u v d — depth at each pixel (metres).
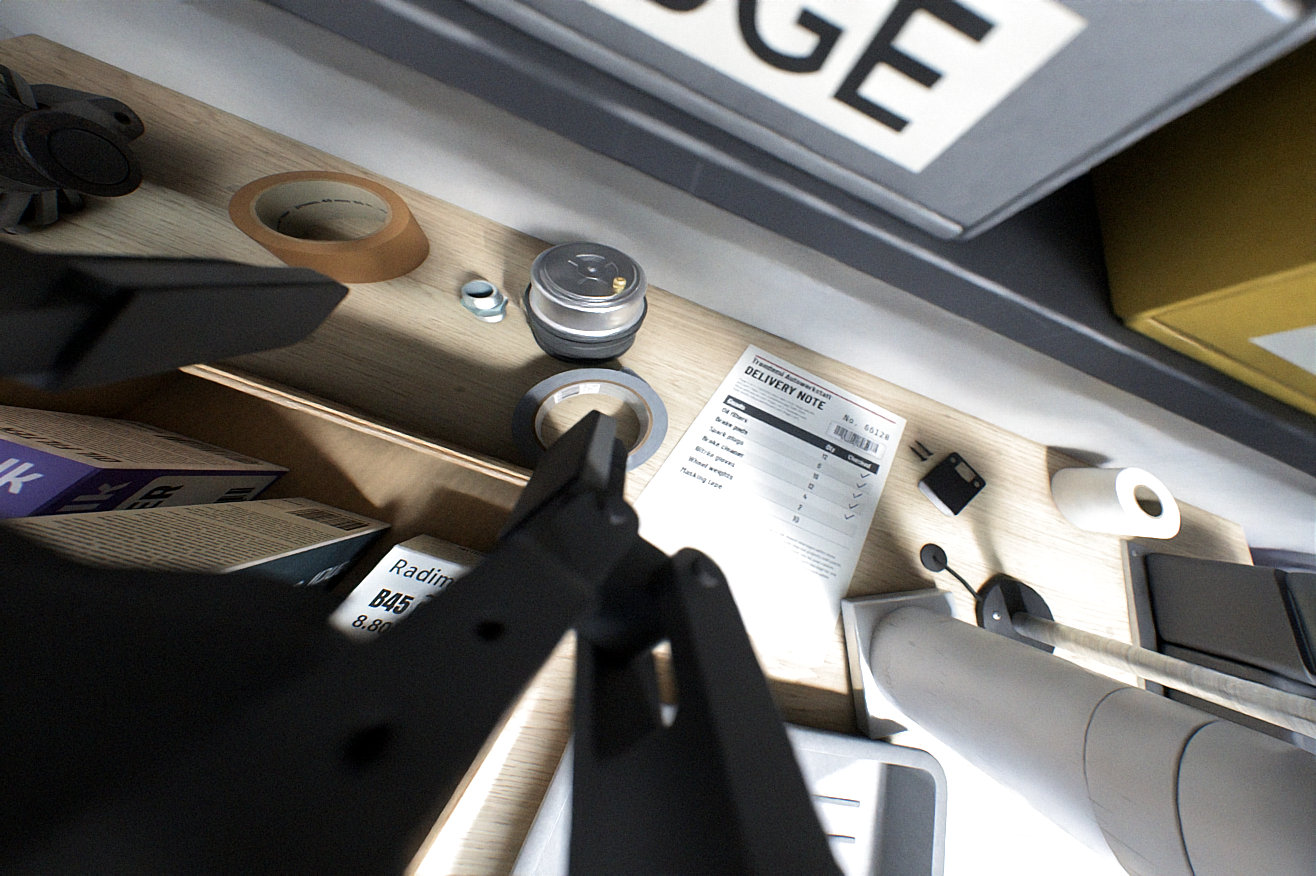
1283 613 0.346
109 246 0.274
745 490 0.339
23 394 0.192
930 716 0.244
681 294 0.407
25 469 0.144
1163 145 0.092
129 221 0.284
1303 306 0.062
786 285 0.340
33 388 0.194
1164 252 0.076
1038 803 0.189
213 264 0.063
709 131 0.063
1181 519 0.502
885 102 0.052
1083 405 0.378
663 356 0.372
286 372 0.275
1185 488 0.484
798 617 0.308
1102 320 0.076
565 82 0.058
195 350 0.060
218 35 0.268
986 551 0.390
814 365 0.424
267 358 0.275
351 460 0.261
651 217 0.310
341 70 0.264
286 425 0.259
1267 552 0.612
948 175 0.059
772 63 0.052
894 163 0.060
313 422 0.264
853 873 0.251
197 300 0.052
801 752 0.270
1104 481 0.414
